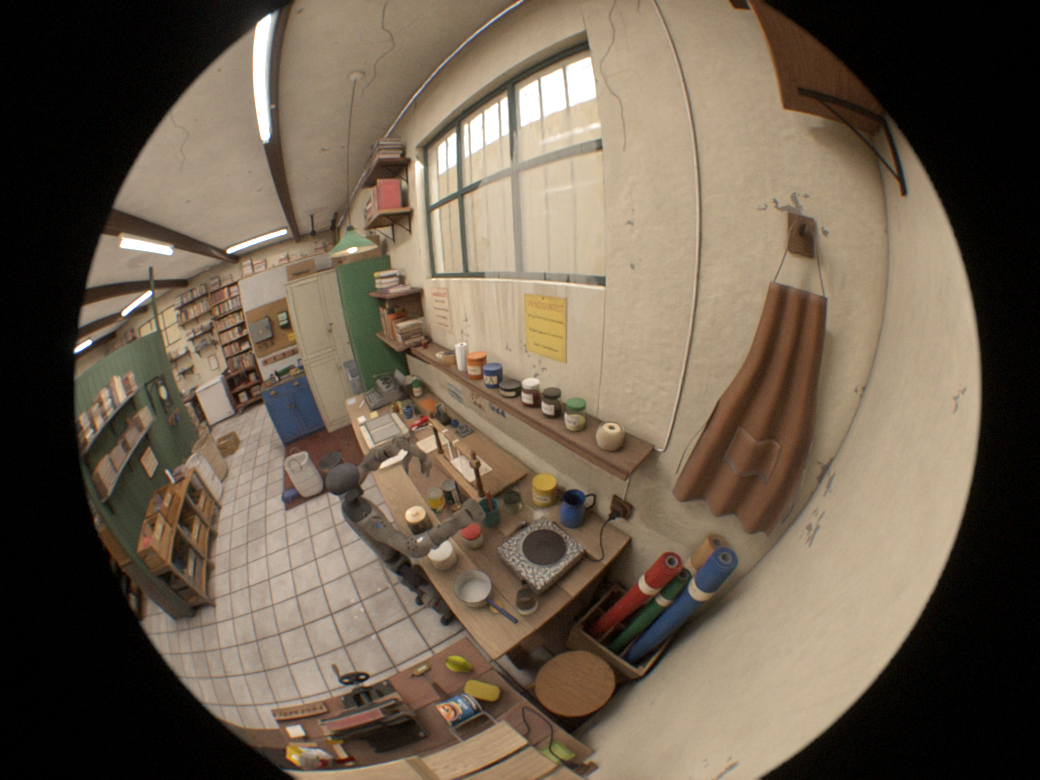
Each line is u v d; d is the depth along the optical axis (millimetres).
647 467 826
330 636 1024
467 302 1320
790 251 339
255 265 3397
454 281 1352
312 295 2586
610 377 832
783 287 346
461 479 1274
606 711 607
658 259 585
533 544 902
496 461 1387
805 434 381
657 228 552
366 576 1542
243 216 1716
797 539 371
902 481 88
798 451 396
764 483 477
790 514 463
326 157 1482
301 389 2905
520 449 1406
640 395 768
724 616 510
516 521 1096
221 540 1336
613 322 756
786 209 305
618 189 577
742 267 438
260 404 4043
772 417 432
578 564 894
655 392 726
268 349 2719
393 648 1080
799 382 370
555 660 723
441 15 329
